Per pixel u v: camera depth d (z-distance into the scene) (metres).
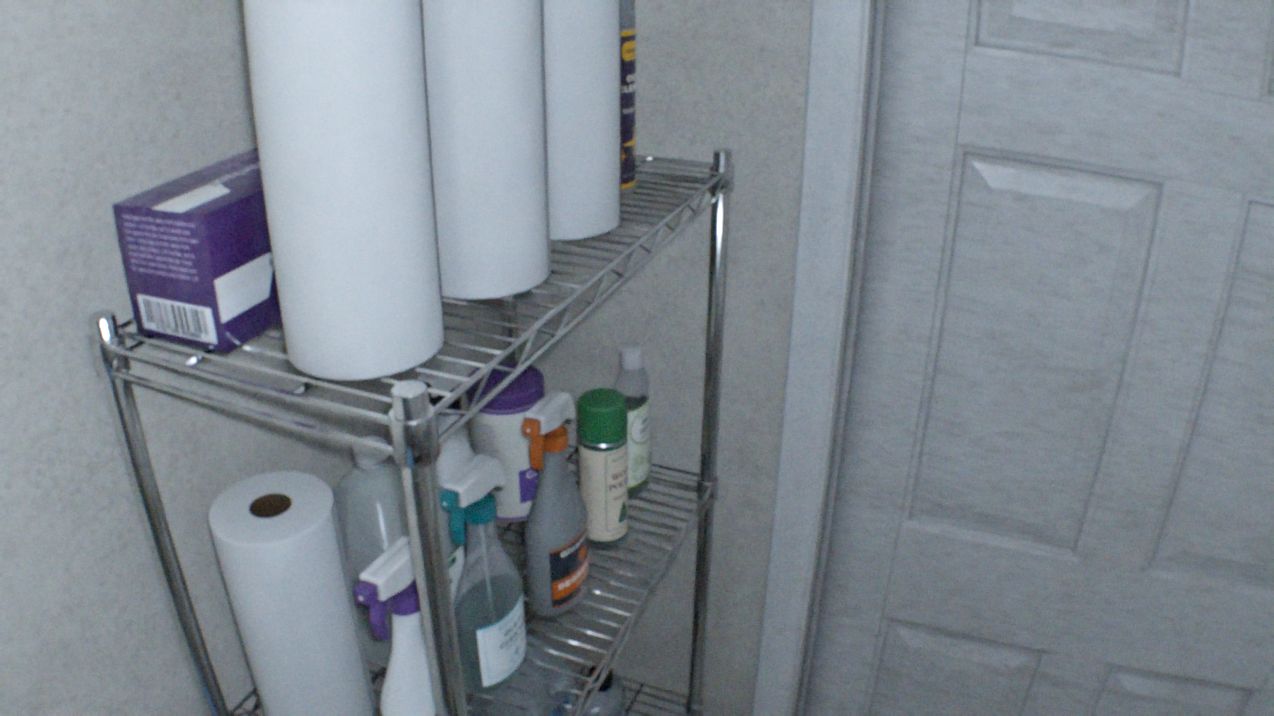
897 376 1.376
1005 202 1.214
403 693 0.850
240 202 0.708
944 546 1.460
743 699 1.648
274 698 0.915
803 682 1.642
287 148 0.611
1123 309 1.208
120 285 0.790
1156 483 1.276
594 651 1.743
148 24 0.757
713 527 1.514
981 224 1.241
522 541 1.619
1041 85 1.131
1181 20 1.030
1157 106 1.079
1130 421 1.258
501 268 0.812
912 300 1.320
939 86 1.185
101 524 0.807
